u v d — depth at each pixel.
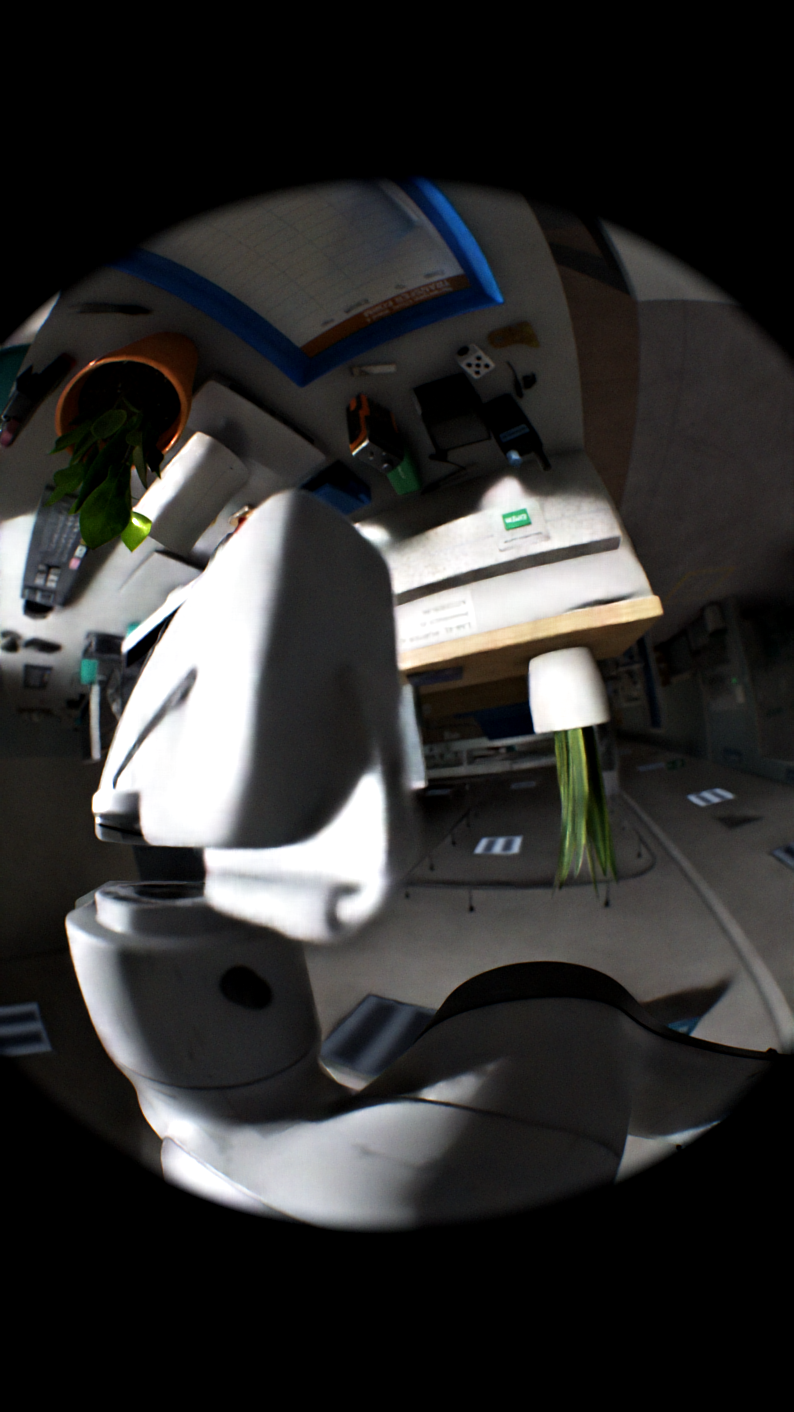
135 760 0.094
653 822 2.626
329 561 0.054
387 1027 1.054
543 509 0.388
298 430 0.329
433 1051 0.059
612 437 0.892
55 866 1.307
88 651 0.782
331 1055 0.849
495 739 4.465
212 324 0.129
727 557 1.729
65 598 0.497
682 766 3.864
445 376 0.269
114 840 0.092
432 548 0.470
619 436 0.873
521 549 0.405
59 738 1.617
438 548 0.465
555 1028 0.056
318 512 0.056
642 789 3.892
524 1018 0.065
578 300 0.277
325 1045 0.917
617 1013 0.060
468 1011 0.081
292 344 0.192
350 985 1.438
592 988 0.074
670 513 1.360
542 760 4.306
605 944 1.316
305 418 0.319
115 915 0.053
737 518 1.158
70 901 1.308
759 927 0.590
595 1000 0.068
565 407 0.299
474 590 0.482
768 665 2.961
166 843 0.056
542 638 0.416
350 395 0.292
